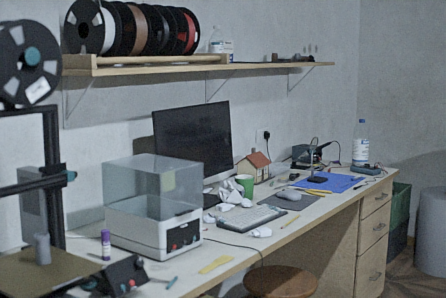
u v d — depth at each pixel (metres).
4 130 1.528
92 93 1.790
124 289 1.221
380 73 3.631
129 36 1.644
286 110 2.921
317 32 3.133
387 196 2.544
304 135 3.137
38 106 1.279
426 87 3.454
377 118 3.694
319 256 2.527
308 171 2.651
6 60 1.108
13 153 1.562
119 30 1.572
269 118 2.779
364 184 2.387
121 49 1.673
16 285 1.083
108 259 1.505
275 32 2.733
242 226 1.761
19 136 1.573
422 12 3.392
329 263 2.499
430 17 3.366
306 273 2.110
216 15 2.306
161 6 1.798
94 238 1.688
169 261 1.508
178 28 1.853
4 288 1.066
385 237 2.717
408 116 3.558
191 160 2.020
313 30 3.087
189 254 1.562
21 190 1.235
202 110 2.075
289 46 2.870
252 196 2.130
